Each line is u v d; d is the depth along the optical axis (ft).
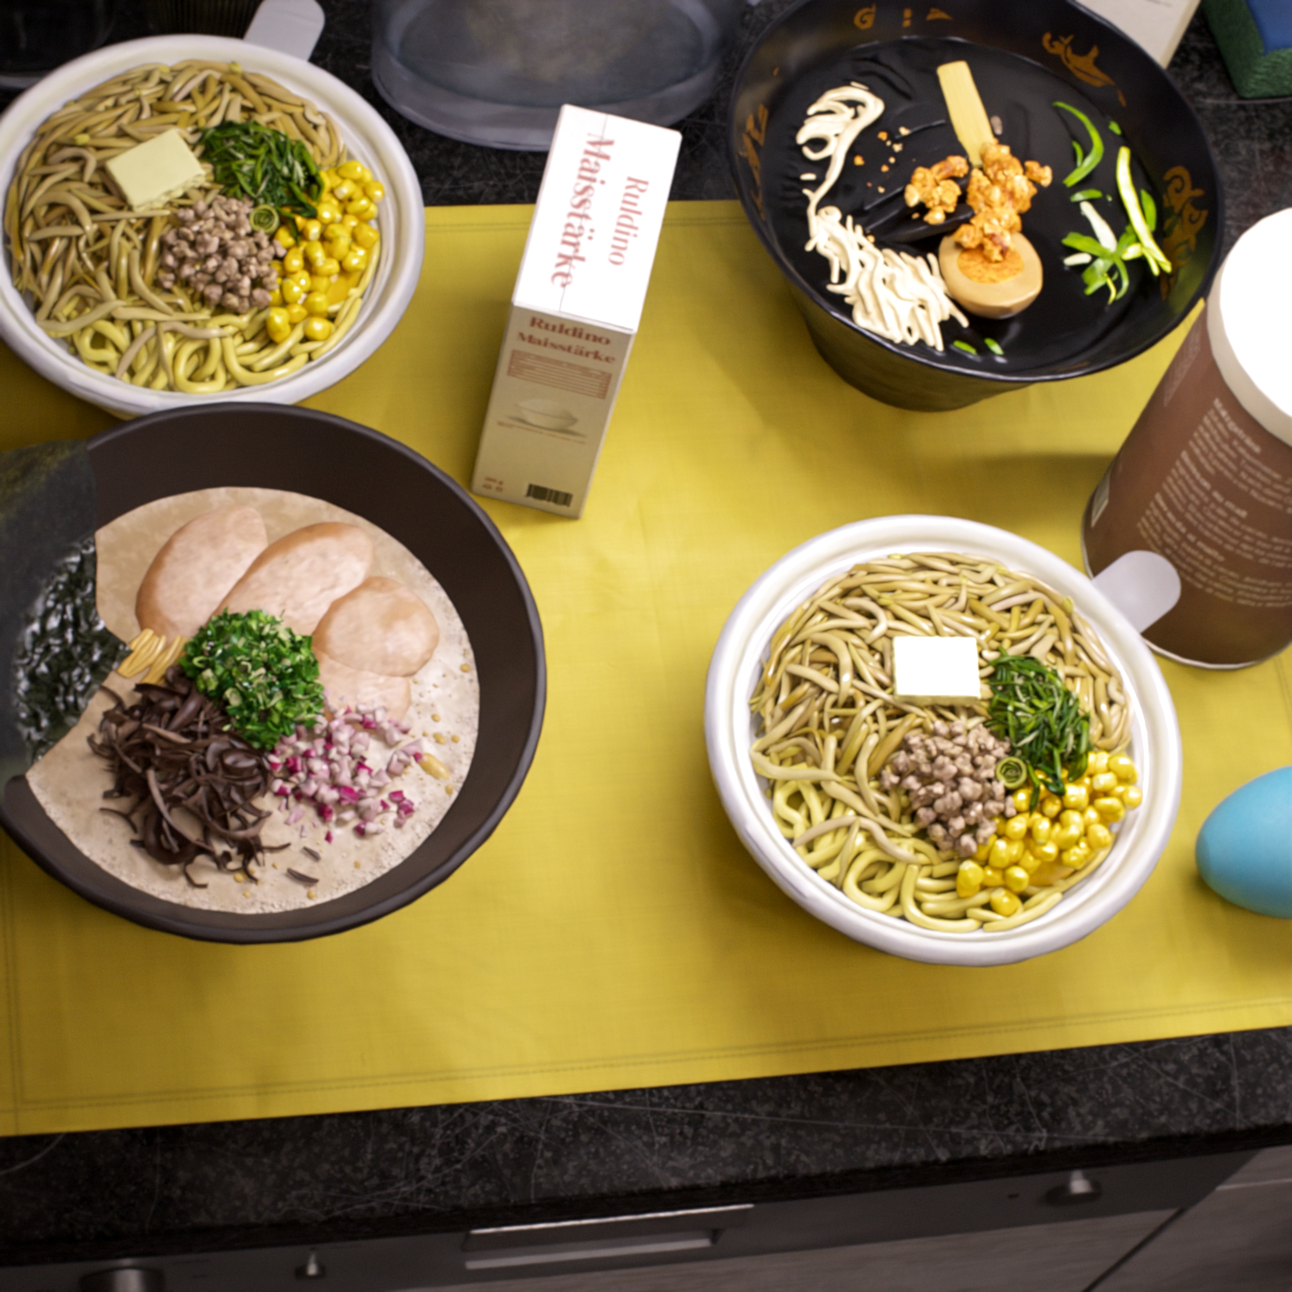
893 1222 3.805
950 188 3.618
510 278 3.836
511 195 3.902
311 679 3.141
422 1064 3.315
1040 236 3.671
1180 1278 4.498
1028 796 3.312
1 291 3.505
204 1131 3.238
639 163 3.403
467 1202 3.251
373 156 3.633
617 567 3.660
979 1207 3.802
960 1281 4.260
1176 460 3.461
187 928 2.939
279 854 3.087
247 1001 3.315
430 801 3.144
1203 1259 4.395
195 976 3.319
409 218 3.577
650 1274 3.929
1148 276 3.670
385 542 3.282
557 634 3.602
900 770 3.310
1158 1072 3.463
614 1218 3.562
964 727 3.322
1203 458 3.406
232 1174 3.220
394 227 3.586
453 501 3.230
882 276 3.597
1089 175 3.732
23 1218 3.156
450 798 3.149
